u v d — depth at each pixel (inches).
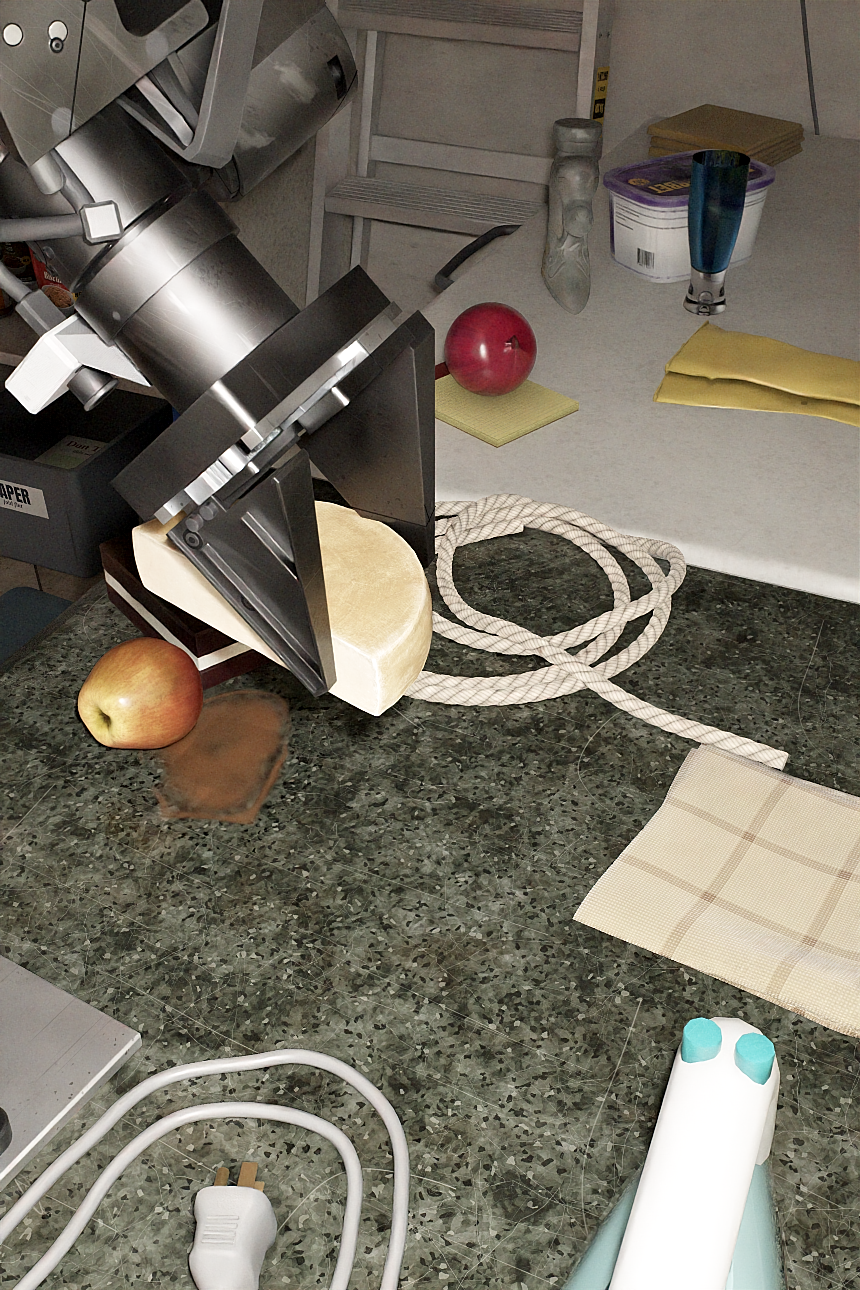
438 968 25.39
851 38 73.84
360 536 22.00
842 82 75.17
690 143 69.54
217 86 17.89
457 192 80.57
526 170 79.81
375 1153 22.33
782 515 42.68
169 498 18.99
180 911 26.55
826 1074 23.49
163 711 28.79
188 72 17.95
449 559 35.63
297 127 19.35
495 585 35.43
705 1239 15.11
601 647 32.70
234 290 18.61
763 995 24.80
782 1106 22.99
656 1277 14.68
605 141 82.34
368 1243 21.10
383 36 80.71
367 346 19.31
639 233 56.82
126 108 18.54
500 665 32.72
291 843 28.01
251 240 81.49
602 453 45.92
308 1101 23.13
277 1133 22.64
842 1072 23.52
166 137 18.30
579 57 80.39
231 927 26.22
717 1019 18.13
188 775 29.52
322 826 28.40
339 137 81.08
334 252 84.38
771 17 74.95
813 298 56.23
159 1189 21.85
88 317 18.97
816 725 30.88
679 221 55.92
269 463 20.02
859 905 26.27
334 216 83.14
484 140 85.49
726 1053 17.15
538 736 30.64
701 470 44.96
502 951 25.70
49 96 16.58
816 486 44.09
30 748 30.42
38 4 16.02
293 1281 20.62
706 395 48.65
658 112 80.14
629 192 55.99
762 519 42.50
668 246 56.52
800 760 29.94
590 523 36.91
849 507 43.04
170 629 32.19
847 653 33.01
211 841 28.07
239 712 31.22
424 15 75.10
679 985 25.04
